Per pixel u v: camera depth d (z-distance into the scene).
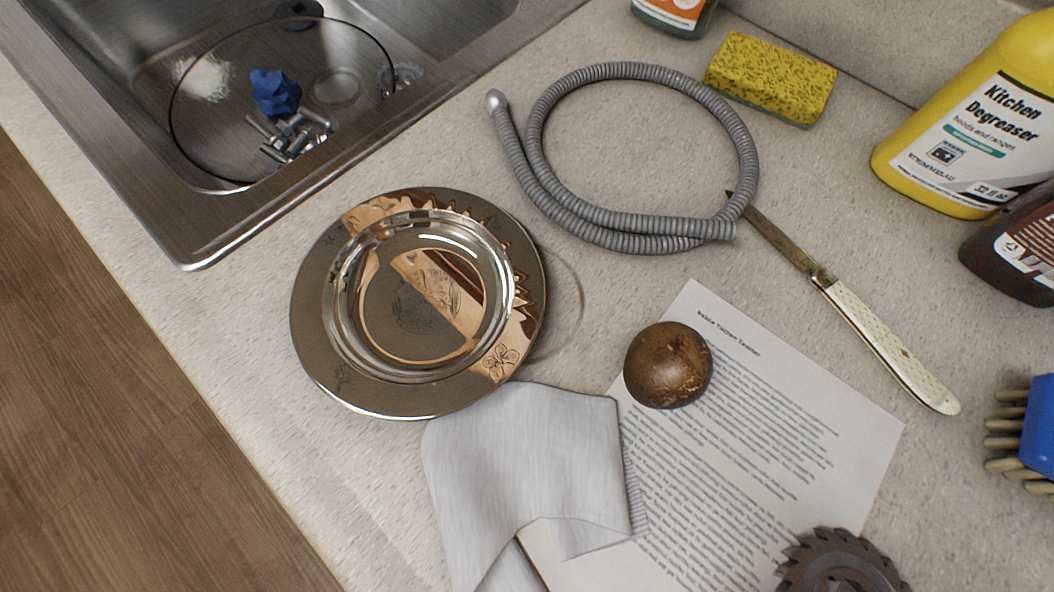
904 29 0.390
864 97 0.433
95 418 1.139
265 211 0.352
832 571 0.250
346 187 0.369
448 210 0.333
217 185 0.590
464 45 0.634
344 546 0.256
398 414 0.267
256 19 0.745
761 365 0.311
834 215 0.370
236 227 0.346
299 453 0.278
